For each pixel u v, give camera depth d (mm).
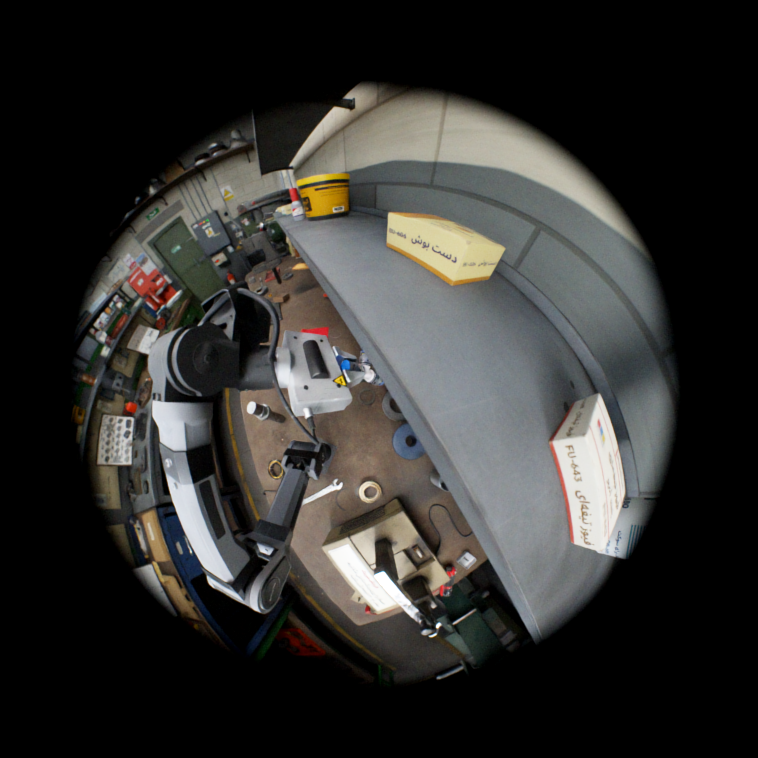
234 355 105
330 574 280
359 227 177
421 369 71
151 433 397
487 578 654
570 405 64
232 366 104
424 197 152
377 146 101
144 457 297
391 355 74
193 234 935
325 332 636
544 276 97
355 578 216
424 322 84
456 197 116
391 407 515
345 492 406
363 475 429
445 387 68
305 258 152
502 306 99
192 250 1156
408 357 74
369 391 535
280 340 625
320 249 133
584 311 71
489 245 73
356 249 130
